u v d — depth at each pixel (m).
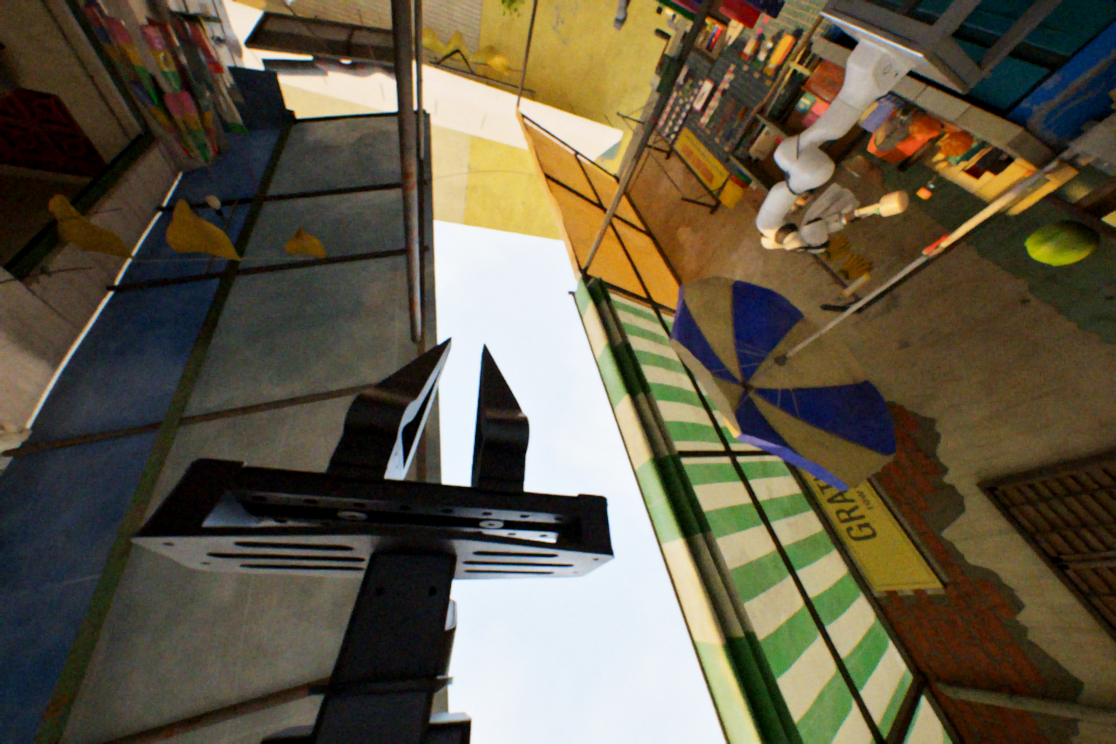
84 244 1.843
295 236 2.055
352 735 0.084
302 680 1.177
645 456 1.538
